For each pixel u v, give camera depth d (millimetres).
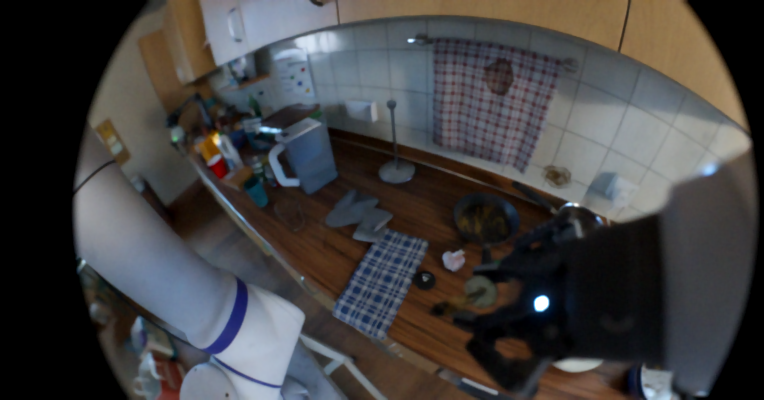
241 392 226
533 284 134
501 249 617
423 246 627
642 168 442
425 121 775
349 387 1032
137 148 1303
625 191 485
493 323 134
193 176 2208
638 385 250
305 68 852
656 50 128
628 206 536
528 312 112
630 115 388
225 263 1578
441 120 655
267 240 649
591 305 71
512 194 770
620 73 341
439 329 473
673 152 349
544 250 172
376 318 488
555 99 495
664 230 51
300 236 661
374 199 734
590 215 594
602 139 480
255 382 256
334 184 830
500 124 566
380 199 766
